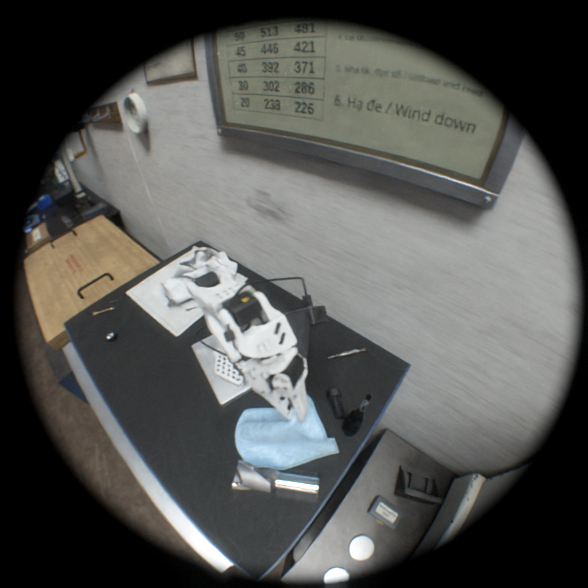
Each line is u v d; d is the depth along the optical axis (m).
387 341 0.496
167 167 0.653
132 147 0.723
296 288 0.596
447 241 0.306
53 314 0.681
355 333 0.534
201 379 0.461
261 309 0.277
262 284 0.637
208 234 0.728
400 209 0.323
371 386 0.453
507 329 0.315
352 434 0.380
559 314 0.254
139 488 1.081
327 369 0.477
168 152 0.604
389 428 0.717
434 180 0.261
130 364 0.479
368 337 0.528
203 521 0.309
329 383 0.457
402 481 0.580
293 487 0.318
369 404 0.430
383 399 0.436
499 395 0.385
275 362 0.276
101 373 0.462
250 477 0.325
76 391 0.707
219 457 0.371
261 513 0.320
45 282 0.783
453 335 0.383
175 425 0.403
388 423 0.702
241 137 0.402
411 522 0.549
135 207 1.045
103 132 0.814
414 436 0.651
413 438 0.661
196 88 0.411
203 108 0.433
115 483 1.081
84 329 0.536
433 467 0.639
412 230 0.329
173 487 0.338
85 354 0.490
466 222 0.277
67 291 0.750
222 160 0.491
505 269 0.276
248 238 0.602
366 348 0.508
